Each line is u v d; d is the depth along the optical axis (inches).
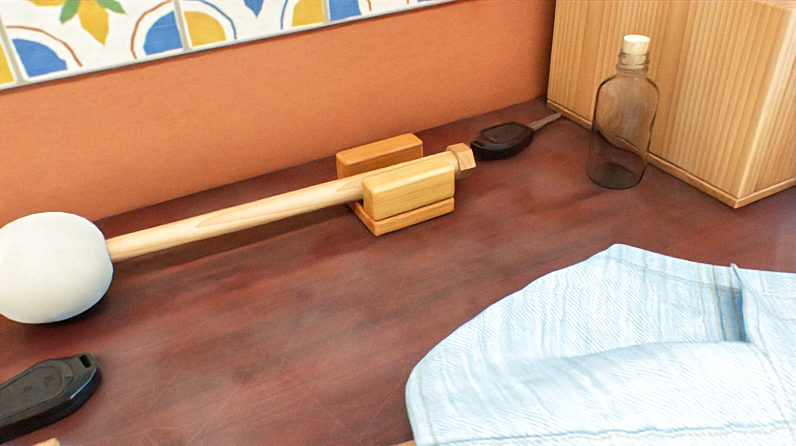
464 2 20.23
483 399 10.12
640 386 9.91
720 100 16.19
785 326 12.84
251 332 13.82
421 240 16.31
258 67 18.18
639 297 13.72
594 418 9.37
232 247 16.44
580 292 13.65
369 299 14.53
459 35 20.73
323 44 18.75
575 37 20.15
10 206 16.91
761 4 14.53
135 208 18.52
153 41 16.44
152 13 16.11
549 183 18.30
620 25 18.38
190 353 13.39
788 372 11.07
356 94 20.04
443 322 13.81
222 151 18.91
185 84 17.48
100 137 17.12
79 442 11.66
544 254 15.60
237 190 18.77
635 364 10.36
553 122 21.49
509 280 14.86
